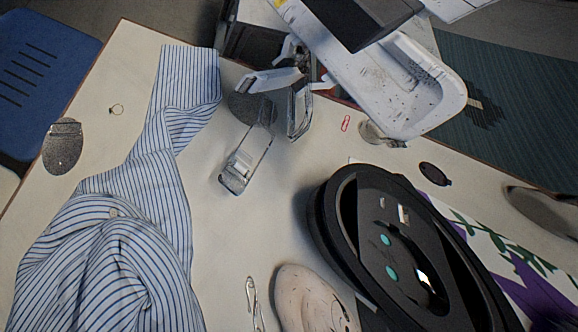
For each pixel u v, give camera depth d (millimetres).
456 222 516
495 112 1377
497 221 528
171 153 514
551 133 1358
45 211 489
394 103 296
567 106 1420
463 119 1349
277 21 704
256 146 552
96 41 896
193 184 516
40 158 528
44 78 831
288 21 363
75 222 417
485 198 540
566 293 503
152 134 530
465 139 1309
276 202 507
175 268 361
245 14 710
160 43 654
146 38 659
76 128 550
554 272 511
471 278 395
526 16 1648
